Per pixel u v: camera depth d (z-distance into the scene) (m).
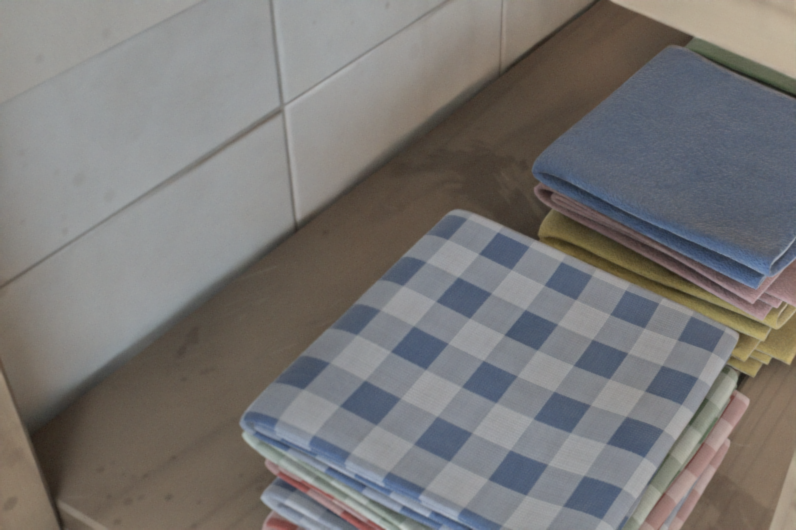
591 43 0.855
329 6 0.615
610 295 0.560
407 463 0.468
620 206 0.614
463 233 0.568
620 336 0.542
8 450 0.464
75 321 0.539
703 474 0.570
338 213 0.674
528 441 0.489
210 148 0.575
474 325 0.531
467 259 0.557
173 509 0.516
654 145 0.659
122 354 0.577
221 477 0.532
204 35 0.540
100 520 0.505
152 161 0.542
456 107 0.782
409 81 0.716
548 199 0.651
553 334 0.536
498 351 0.523
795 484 0.227
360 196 0.688
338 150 0.677
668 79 0.708
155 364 0.572
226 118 0.577
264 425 0.467
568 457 0.484
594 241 0.647
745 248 0.598
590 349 0.533
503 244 0.569
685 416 0.510
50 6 0.456
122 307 0.564
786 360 0.642
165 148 0.546
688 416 0.512
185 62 0.536
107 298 0.552
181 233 0.581
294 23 0.595
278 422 0.468
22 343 0.514
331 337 0.508
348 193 0.689
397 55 0.693
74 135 0.494
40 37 0.458
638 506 0.490
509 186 0.719
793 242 0.623
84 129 0.497
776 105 0.711
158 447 0.537
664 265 0.632
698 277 0.627
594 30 0.869
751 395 0.629
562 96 0.800
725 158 0.663
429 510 0.458
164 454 0.535
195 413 0.555
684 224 0.608
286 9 0.585
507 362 0.519
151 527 0.507
